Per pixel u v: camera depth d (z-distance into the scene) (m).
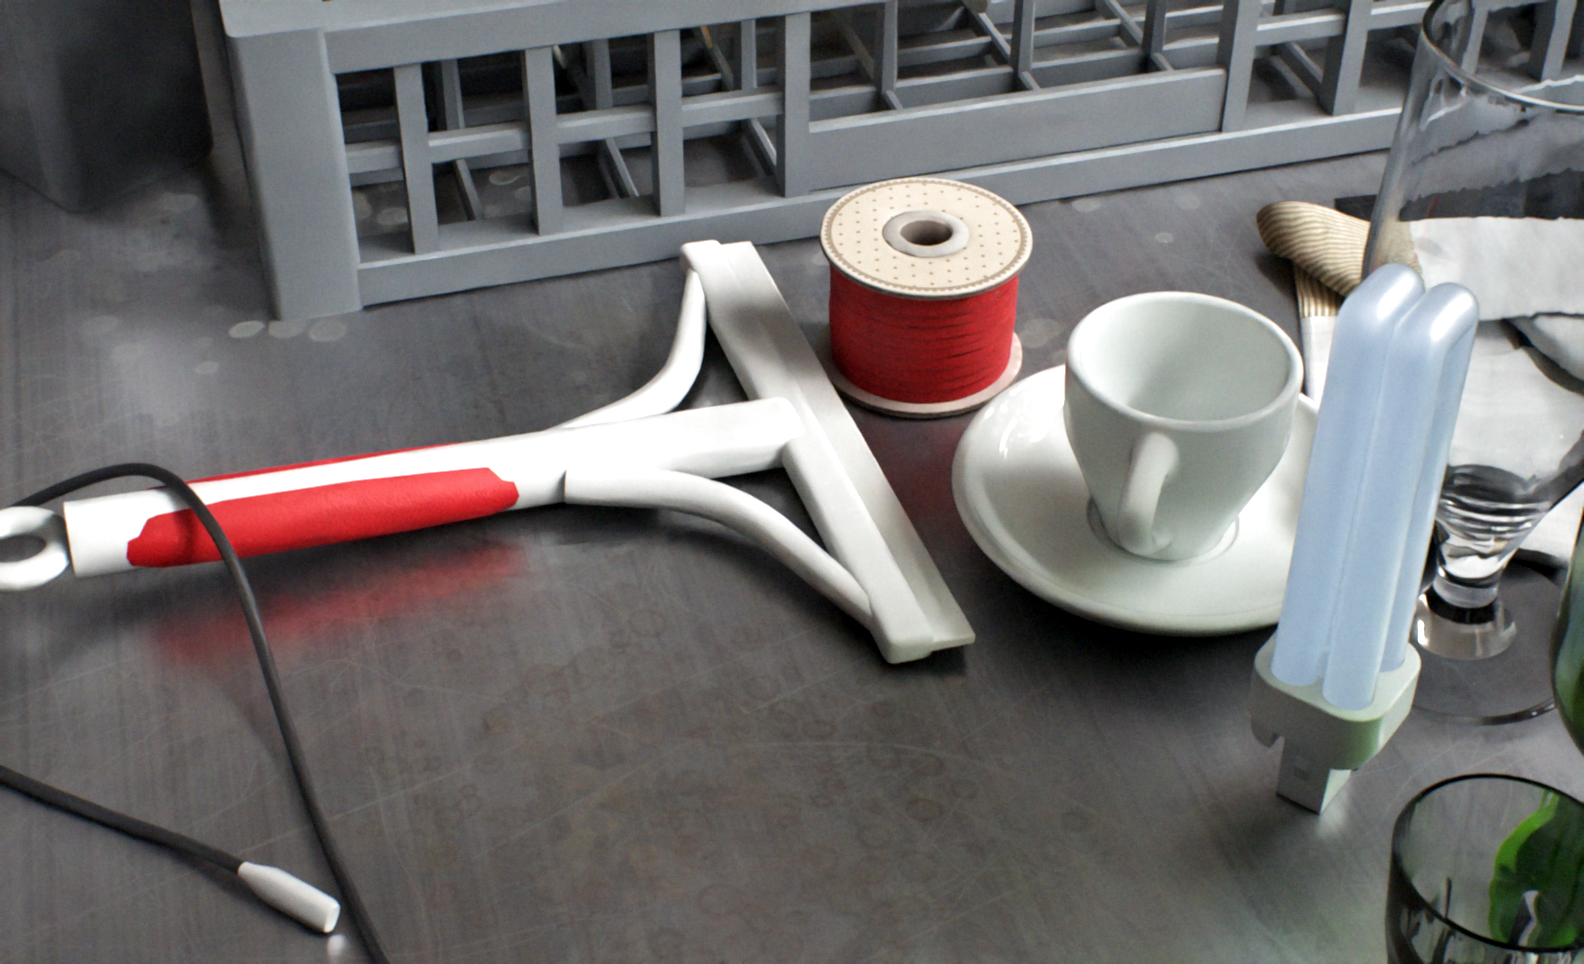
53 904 0.555
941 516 0.669
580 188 0.805
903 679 0.617
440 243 0.748
